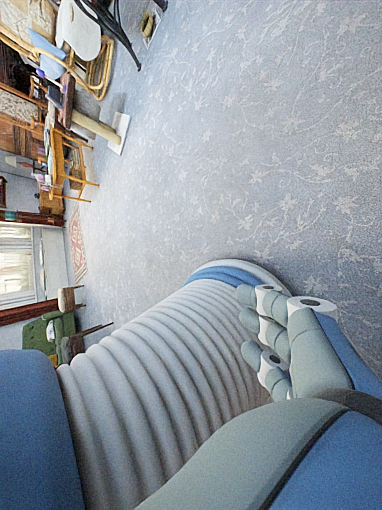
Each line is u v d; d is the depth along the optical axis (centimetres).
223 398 24.7
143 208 126.8
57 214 368.9
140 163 128.0
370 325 44.5
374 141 42.6
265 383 12.5
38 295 345.1
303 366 5.0
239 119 69.7
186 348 27.3
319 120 50.7
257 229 66.5
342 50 45.9
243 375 30.0
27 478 10.1
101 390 19.4
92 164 214.0
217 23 74.9
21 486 9.7
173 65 97.6
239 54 68.1
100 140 190.5
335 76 47.3
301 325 7.0
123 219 152.1
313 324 6.6
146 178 122.5
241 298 15.0
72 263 325.7
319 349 5.1
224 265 64.9
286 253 59.3
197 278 60.7
